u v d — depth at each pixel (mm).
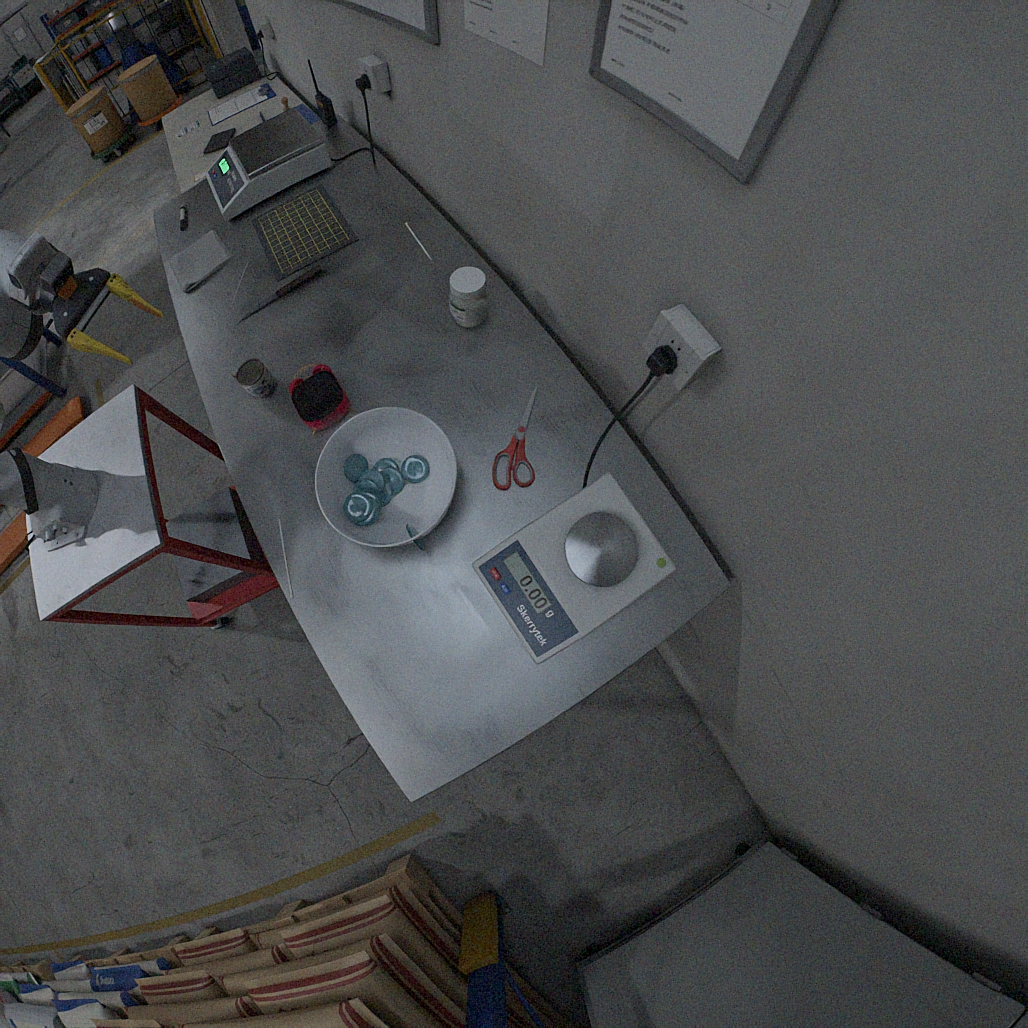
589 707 1514
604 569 704
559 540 729
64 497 678
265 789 1410
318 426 821
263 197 987
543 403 857
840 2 135
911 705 462
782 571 657
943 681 390
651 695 1523
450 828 1399
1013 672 275
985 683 319
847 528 478
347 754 1460
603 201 547
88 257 2076
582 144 498
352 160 1046
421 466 799
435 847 1379
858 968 495
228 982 763
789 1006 520
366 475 784
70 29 2127
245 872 1310
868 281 294
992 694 310
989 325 204
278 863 1332
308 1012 579
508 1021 966
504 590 729
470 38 489
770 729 976
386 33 637
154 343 1870
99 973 793
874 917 602
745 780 1363
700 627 1093
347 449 766
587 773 1454
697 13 230
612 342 762
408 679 736
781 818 1186
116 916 1162
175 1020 571
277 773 1429
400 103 820
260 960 901
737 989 670
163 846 1307
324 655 742
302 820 1387
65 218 2232
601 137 462
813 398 435
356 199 1000
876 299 296
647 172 445
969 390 249
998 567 276
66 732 1398
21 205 2400
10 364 1391
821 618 608
